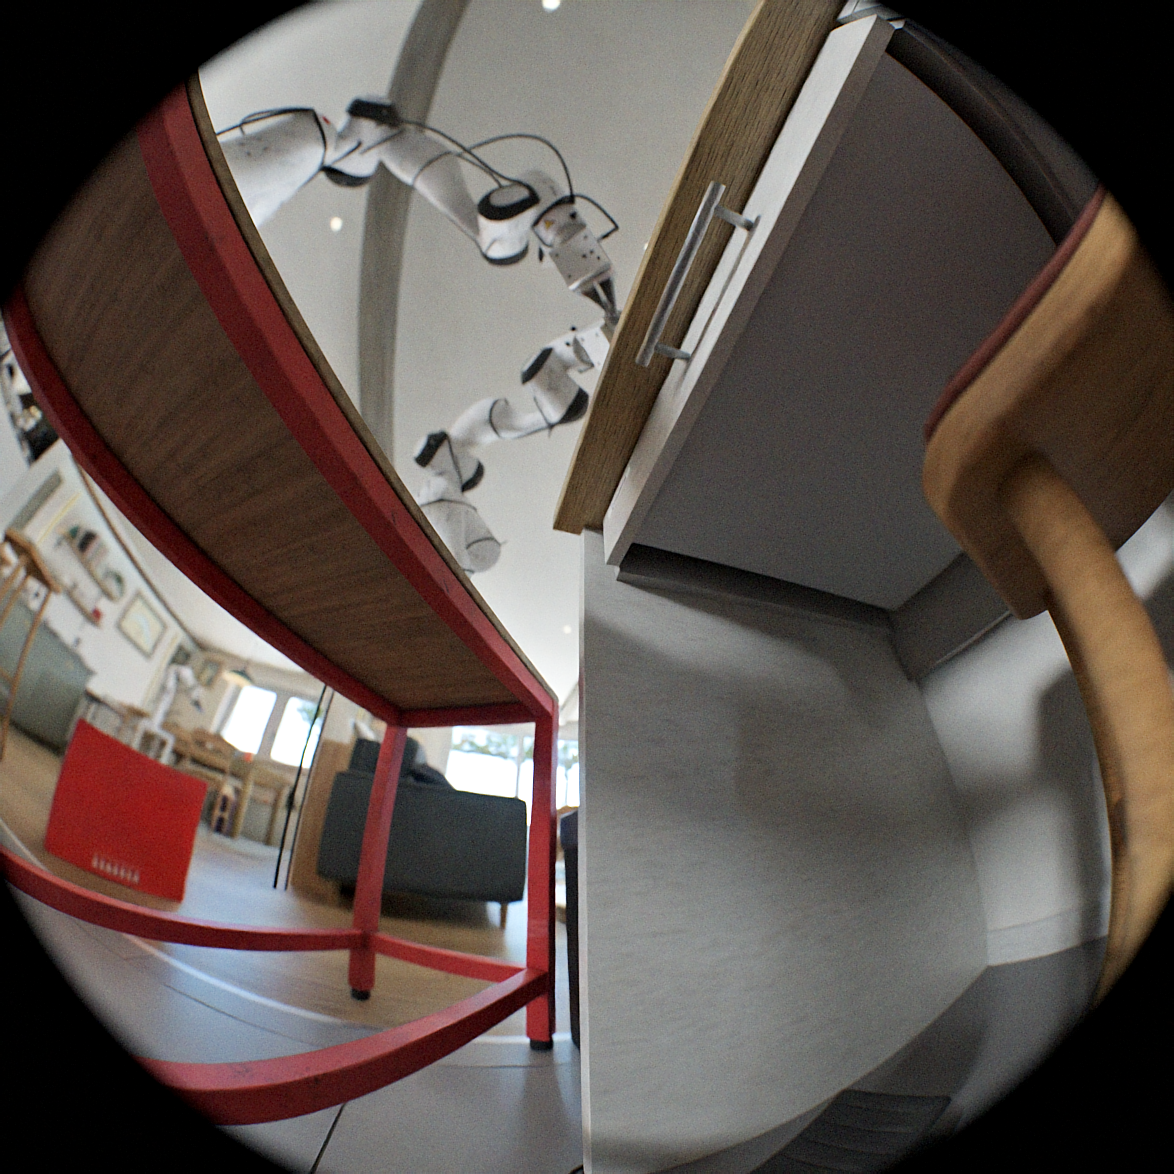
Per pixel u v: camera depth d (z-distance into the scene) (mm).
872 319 230
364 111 298
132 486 260
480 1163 86
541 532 2583
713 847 298
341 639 531
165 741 2028
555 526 518
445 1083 205
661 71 647
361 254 1109
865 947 249
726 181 207
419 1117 133
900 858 327
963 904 292
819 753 397
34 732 962
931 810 385
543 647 3747
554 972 410
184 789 588
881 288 207
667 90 717
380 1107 132
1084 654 74
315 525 353
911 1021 183
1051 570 92
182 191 75
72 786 305
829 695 463
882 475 353
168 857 470
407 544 338
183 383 206
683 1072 158
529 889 481
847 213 168
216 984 223
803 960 237
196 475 282
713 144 182
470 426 923
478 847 1366
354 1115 106
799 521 411
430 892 1192
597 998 195
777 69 113
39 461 401
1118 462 91
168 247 114
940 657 497
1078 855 187
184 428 239
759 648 476
